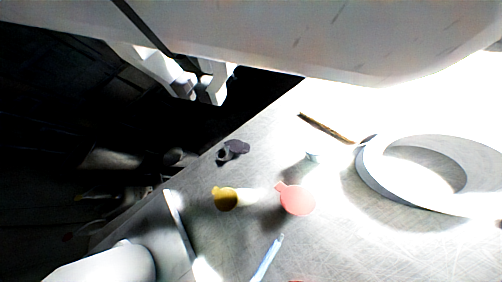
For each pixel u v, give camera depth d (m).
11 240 0.756
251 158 0.258
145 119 2.367
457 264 0.118
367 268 0.137
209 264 0.198
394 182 0.129
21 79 1.695
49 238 0.848
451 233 0.127
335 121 0.212
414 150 0.167
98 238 0.323
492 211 0.099
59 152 1.225
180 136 1.955
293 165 0.219
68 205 1.036
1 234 0.751
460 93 0.177
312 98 0.269
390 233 0.142
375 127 0.185
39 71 1.674
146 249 0.235
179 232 0.229
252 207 0.213
